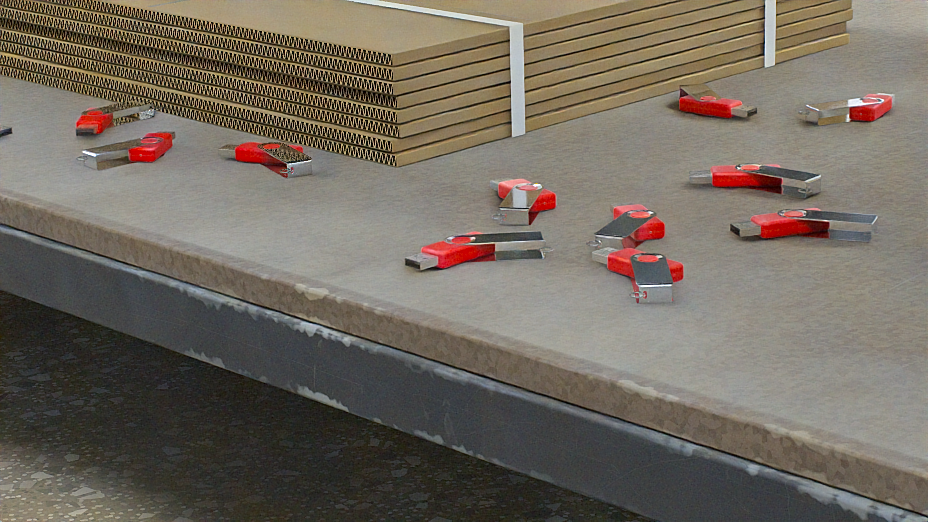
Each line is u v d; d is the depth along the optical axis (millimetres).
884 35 1632
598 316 1025
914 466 841
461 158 1316
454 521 1342
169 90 1443
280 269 1111
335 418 1515
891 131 1350
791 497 879
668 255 1114
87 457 1459
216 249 1148
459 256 1105
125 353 1658
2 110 1477
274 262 1122
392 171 1292
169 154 1347
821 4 1574
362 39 1320
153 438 1489
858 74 1507
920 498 838
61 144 1379
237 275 1117
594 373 951
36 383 1600
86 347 1674
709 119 1393
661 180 1255
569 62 1390
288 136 1365
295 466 1433
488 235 1122
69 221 1217
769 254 1111
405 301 1055
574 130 1376
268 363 1109
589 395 954
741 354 969
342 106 1325
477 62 1331
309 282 1088
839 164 1277
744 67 1521
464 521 1341
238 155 1319
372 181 1271
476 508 1360
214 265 1130
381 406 1052
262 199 1240
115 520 1358
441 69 1308
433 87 1309
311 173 1287
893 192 1216
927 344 974
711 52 1490
